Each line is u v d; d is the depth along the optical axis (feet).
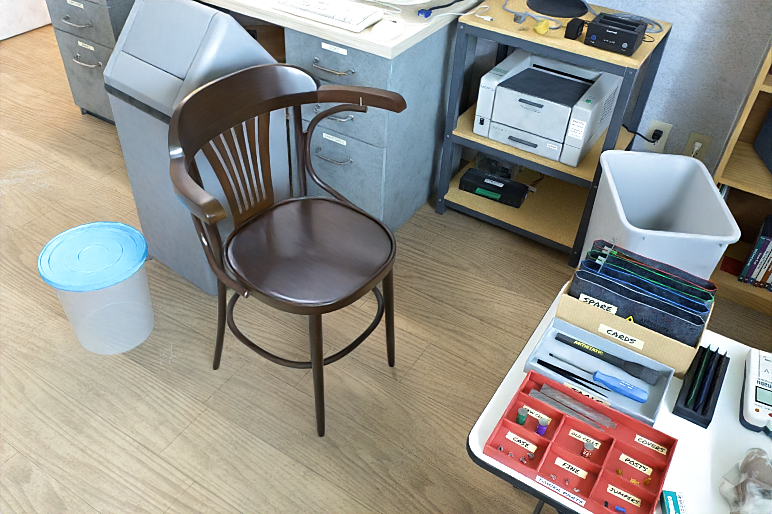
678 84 7.135
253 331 6.497
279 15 6.435
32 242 7.351
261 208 5.511
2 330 6.344
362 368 6.208
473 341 6.543
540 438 3.080
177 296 6.816
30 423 5.570
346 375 6.135
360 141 6.861
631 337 3.500
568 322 3.681
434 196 8.429
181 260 6.794
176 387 5.932
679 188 6.441
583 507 2.879
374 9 6.348
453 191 8.014
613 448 3.116
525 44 6.365
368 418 5.781
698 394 3.339
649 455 3.027
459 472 5.420
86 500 5.073
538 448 3.095
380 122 6.574
